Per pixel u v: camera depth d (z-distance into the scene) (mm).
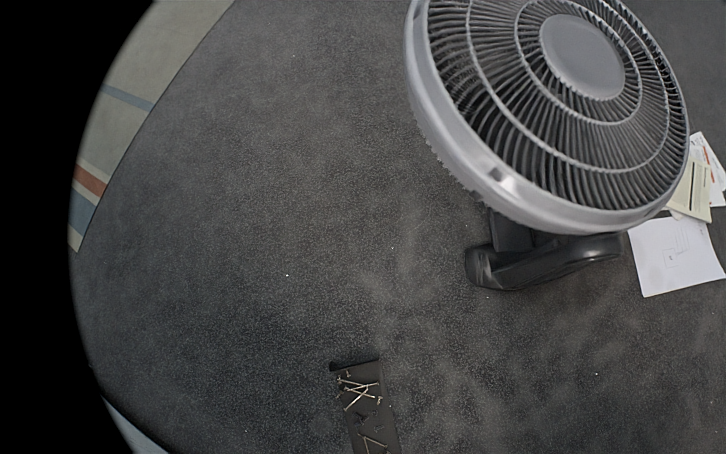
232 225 801
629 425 793
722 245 926
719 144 1004
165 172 810
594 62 475
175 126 838
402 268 820
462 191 877
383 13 974
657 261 890
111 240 758
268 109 873
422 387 768
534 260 580
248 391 727
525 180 409
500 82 651
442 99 404
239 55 900
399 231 839
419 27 421
